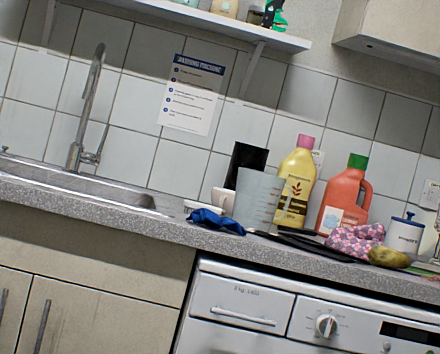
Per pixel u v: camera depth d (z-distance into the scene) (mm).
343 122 2435
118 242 1772
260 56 2395
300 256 1776
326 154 2437
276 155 2421
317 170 2427
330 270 1785
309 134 2427
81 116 2242
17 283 1756
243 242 1760
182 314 1808
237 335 1758
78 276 1769
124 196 2225
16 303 1759
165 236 1742
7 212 1743
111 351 1789
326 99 2424
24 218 1747
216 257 1831
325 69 2421
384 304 1787
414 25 2121
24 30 2318
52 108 2343
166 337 1799
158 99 2374
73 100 2348
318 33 2411
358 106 2436
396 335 1791
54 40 2329
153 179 2389
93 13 2335
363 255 1970
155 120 2377
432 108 2463
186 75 2374
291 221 2321
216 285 1741
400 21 2117
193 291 1745
